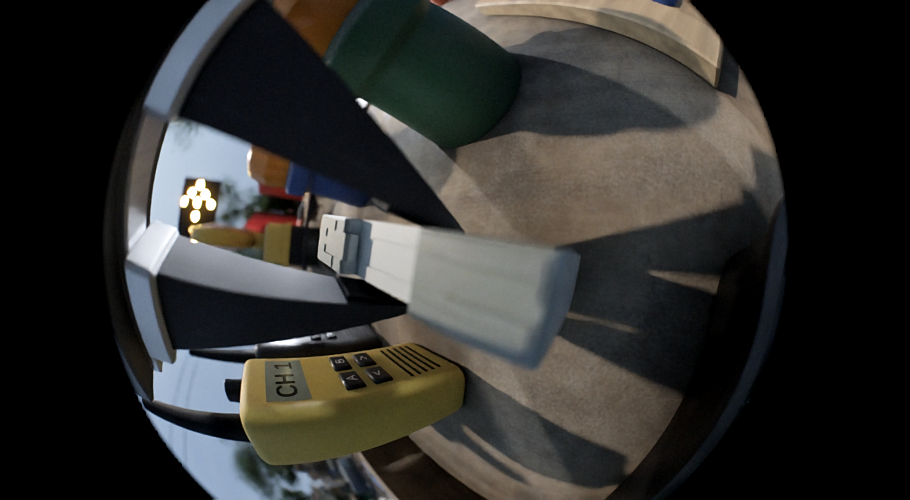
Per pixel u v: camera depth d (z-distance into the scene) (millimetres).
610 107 61
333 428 52
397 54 65
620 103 57
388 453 116
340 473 1362
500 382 90
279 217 1188
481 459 87
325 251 70
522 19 90
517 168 96
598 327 63
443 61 73
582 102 70
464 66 77
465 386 106
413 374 94
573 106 74
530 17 84
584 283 70
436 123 106
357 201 224
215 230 253
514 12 88
